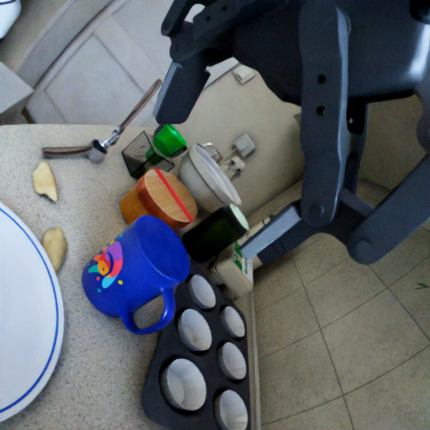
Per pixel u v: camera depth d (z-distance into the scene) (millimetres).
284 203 1108
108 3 1185
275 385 364
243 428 241
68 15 1037
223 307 443
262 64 73
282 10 60
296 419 279
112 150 488
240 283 497
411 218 51
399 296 337
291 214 81
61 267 227
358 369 287
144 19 1257
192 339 335
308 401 296
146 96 355
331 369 321
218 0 69
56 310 176
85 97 1456
